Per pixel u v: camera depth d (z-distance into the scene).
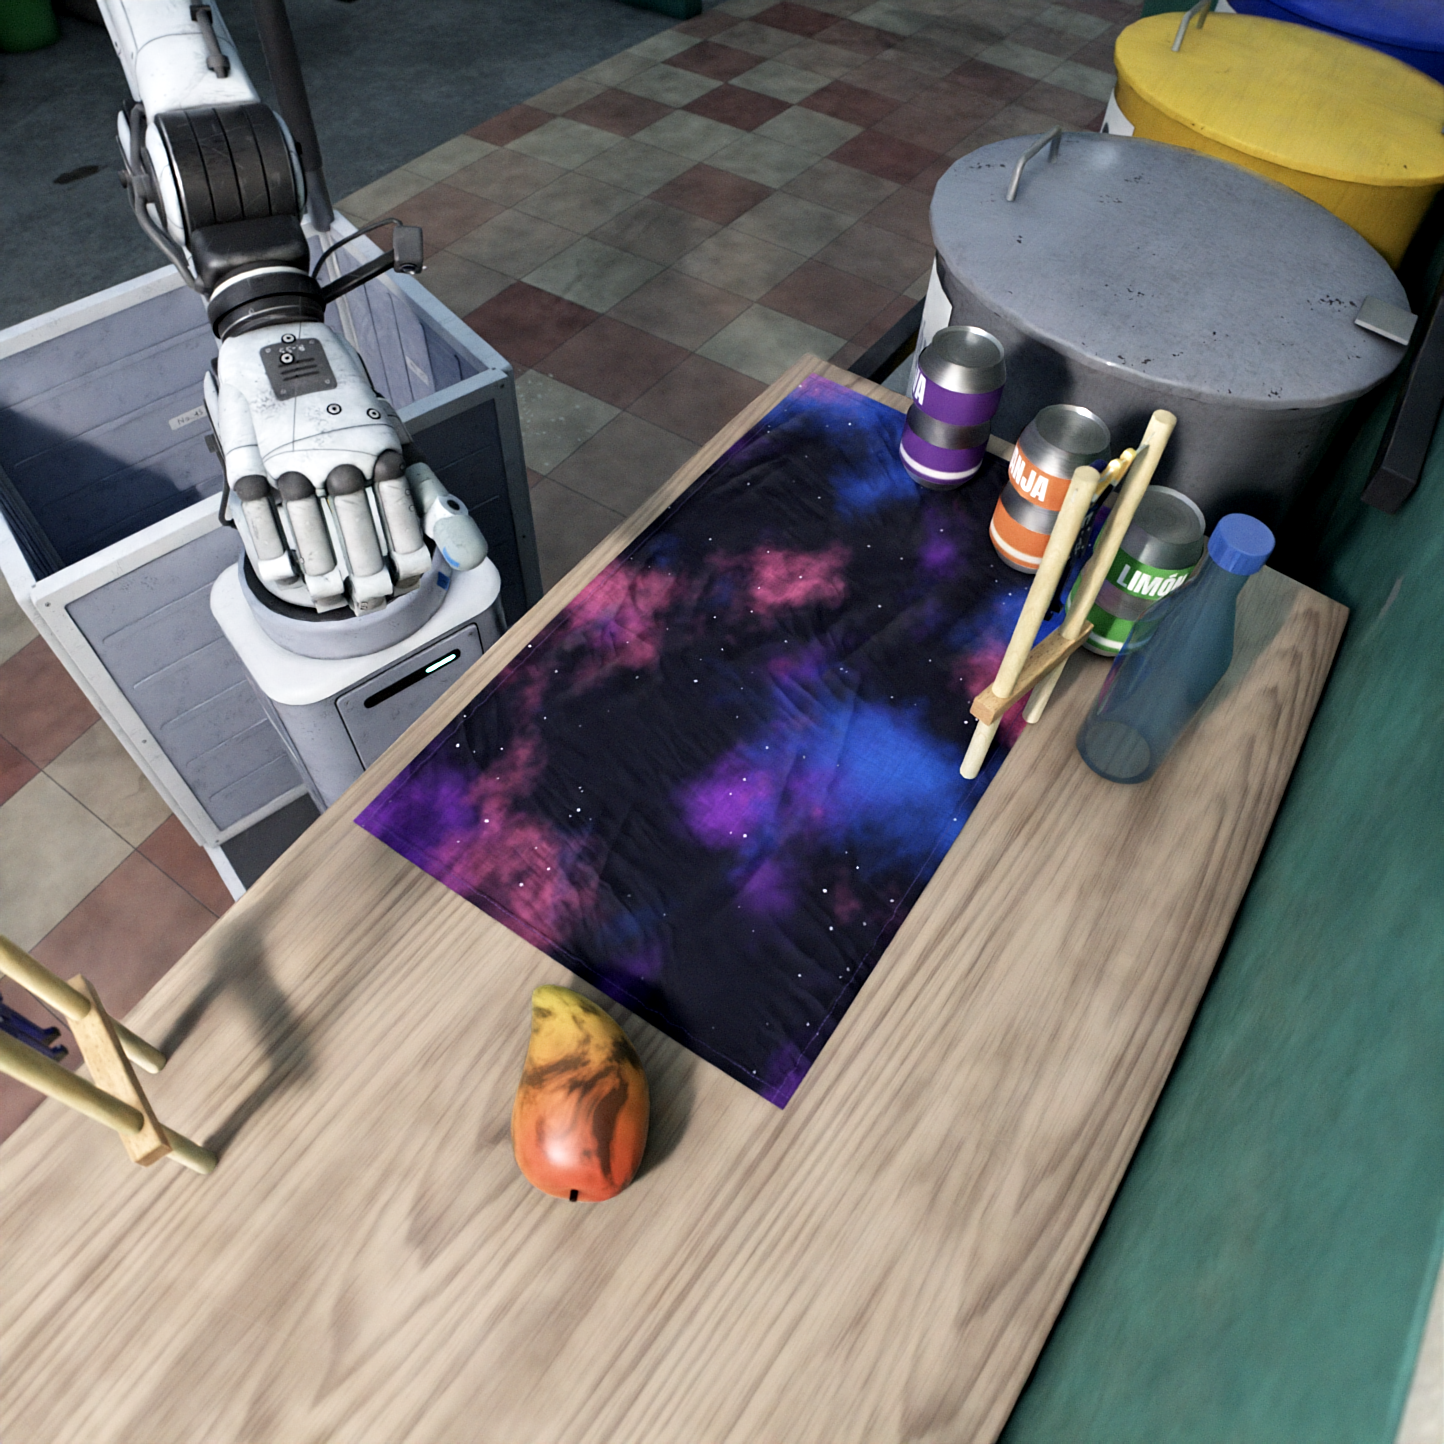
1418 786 0.453
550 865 0.641
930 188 2.751
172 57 0.537
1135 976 0.622
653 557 0.785
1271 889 0.616
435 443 1.141
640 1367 0.492
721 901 0.634
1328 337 0.956
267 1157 0.536
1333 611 0.800
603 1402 0.483
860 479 0.845
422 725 0.693
